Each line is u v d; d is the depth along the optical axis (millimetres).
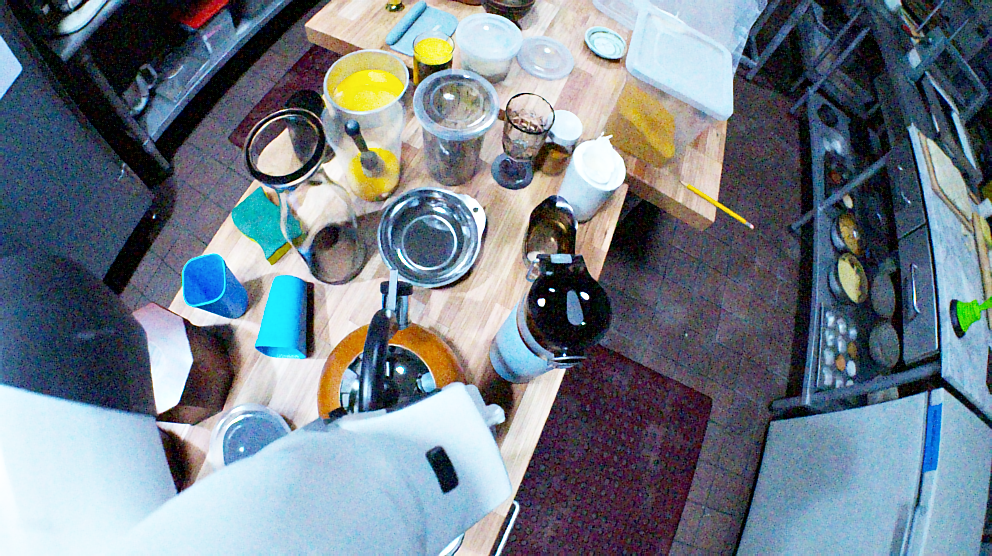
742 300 1700
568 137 617
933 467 621
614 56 796
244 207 567
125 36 1489
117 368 98
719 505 1329
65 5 703
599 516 1261
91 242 1003
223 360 482
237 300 494
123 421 94
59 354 77
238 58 1806
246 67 1789
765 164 2078
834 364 1333
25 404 62
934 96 1127
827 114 2029
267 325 479
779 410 1518
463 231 615
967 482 596
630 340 1550
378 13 779
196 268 466
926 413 737
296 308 504
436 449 179
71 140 803
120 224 1117
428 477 173
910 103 1182
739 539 1278
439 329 573
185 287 441
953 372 689
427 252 597
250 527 63
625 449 1368
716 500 1336
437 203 623
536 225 634
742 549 1192
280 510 73
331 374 433
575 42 828
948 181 965
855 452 943
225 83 1734
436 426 185
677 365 1536
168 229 1415
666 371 1520
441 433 184
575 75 785
